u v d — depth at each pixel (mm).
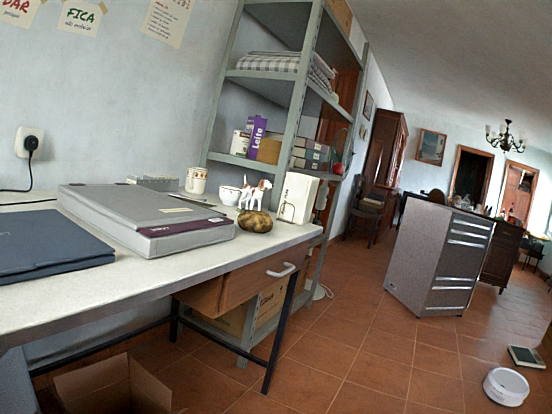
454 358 1625
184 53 1095
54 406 724
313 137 2520
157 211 605
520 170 8337
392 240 5098
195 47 1135
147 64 960
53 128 720
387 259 3803
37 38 565
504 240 3014
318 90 1263
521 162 5178
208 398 1068
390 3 2249
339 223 4113
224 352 1409
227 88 1402
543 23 1435
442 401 1201
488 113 4336
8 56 507
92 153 876
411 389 1305
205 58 1208
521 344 1814
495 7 1618
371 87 3967
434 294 2142
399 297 2439
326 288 2510
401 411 1135
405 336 1877
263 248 695
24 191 635
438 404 1178
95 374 711
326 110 1633
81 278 359
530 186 8226
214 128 1407
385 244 4667
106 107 872
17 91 573
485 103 3934
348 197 4203
